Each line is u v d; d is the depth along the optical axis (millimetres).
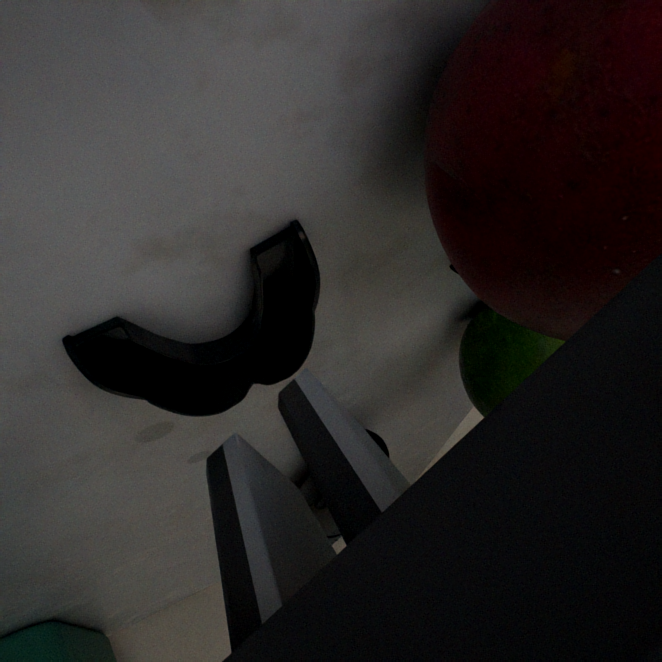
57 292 126
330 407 94
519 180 93
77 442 186
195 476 264
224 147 114
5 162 96
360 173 140
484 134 95
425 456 488
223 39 95
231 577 77
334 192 142
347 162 135
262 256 145
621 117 80
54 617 357
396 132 134
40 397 156
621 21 77
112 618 440
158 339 154
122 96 96
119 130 100
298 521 101
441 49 119
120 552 308
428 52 118
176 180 116
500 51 90
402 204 160
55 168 101
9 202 102
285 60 104
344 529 71
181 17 89
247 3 92
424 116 134
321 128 122
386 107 126
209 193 123
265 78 105
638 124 79
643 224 87
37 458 182
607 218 88
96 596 362
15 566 252
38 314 129
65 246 116
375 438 286
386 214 160
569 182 88
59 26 82
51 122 94
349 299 192
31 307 126
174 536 331
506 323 230
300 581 78
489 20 94
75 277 125
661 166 81
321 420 92
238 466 100
